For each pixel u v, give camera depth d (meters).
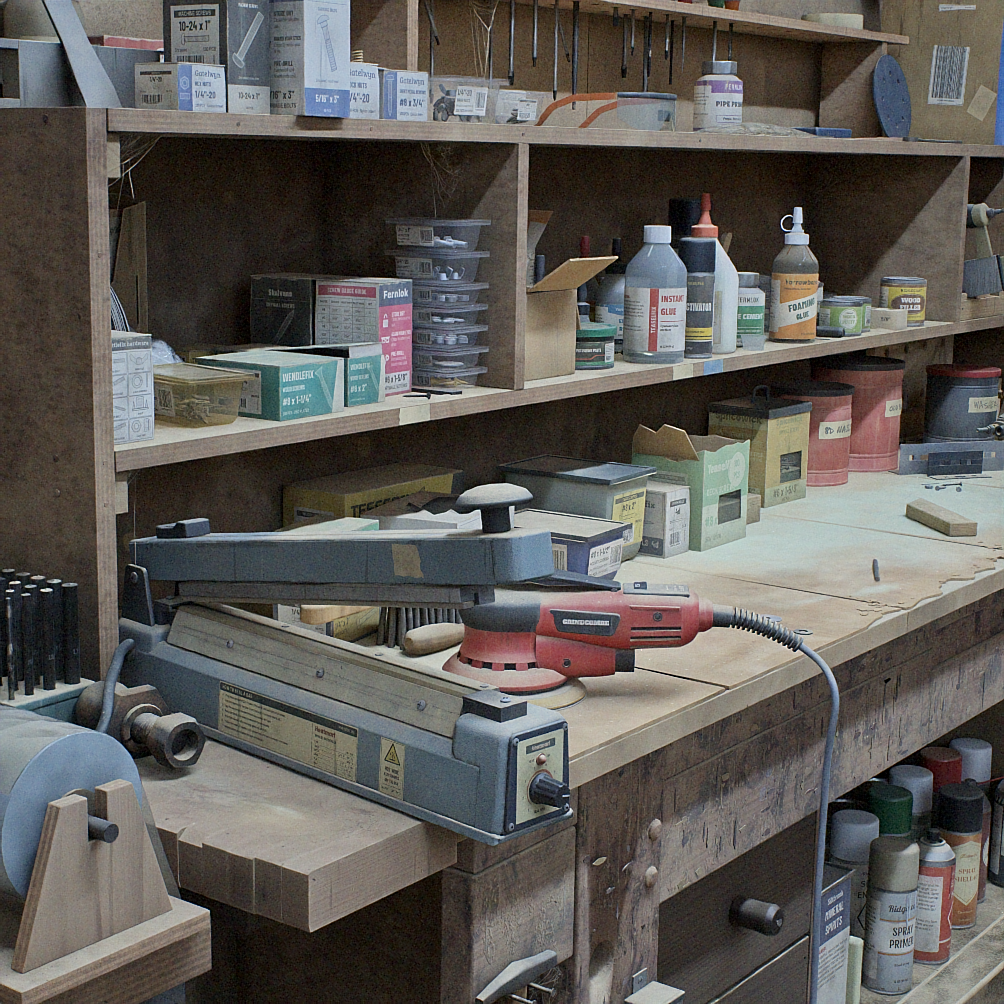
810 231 3.064
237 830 1.326
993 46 2.993
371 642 1.846
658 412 2.765
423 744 1.345
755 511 2.491
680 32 2.700
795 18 2.977
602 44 2.541
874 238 2.995
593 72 2.532
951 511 2.495
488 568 1.291
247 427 1.677
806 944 2.094
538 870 1.545
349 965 1.987
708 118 2.456
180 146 1.919
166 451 1.579
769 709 1.854
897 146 2.678
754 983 1.997
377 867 1.312
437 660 1.784
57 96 1.586
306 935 2.021
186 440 1.597
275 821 1.344
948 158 2.899
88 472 1.524
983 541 2.397
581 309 2.305
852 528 2.466
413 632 1.788
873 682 2.057
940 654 2.221
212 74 1.584
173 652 1.567
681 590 1.650
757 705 1.832
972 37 3.016
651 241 2.248
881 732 2.093
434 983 1.913
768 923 1.898
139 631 1.596
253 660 1.497
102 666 1.552
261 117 1.620
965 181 2.892
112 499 1.538
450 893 1.486
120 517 1.917
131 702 1.466
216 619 1.546
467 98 1.852
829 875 2.183
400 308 1.912
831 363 2.904
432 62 2.192
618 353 2.378
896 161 2.953
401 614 1.814
